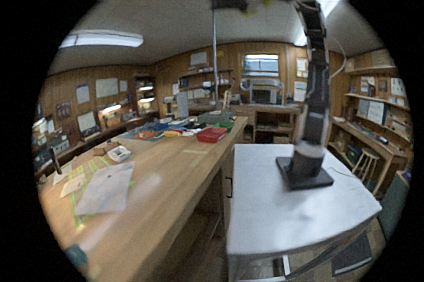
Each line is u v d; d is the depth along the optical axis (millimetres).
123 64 2079
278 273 543
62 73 629
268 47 1951
